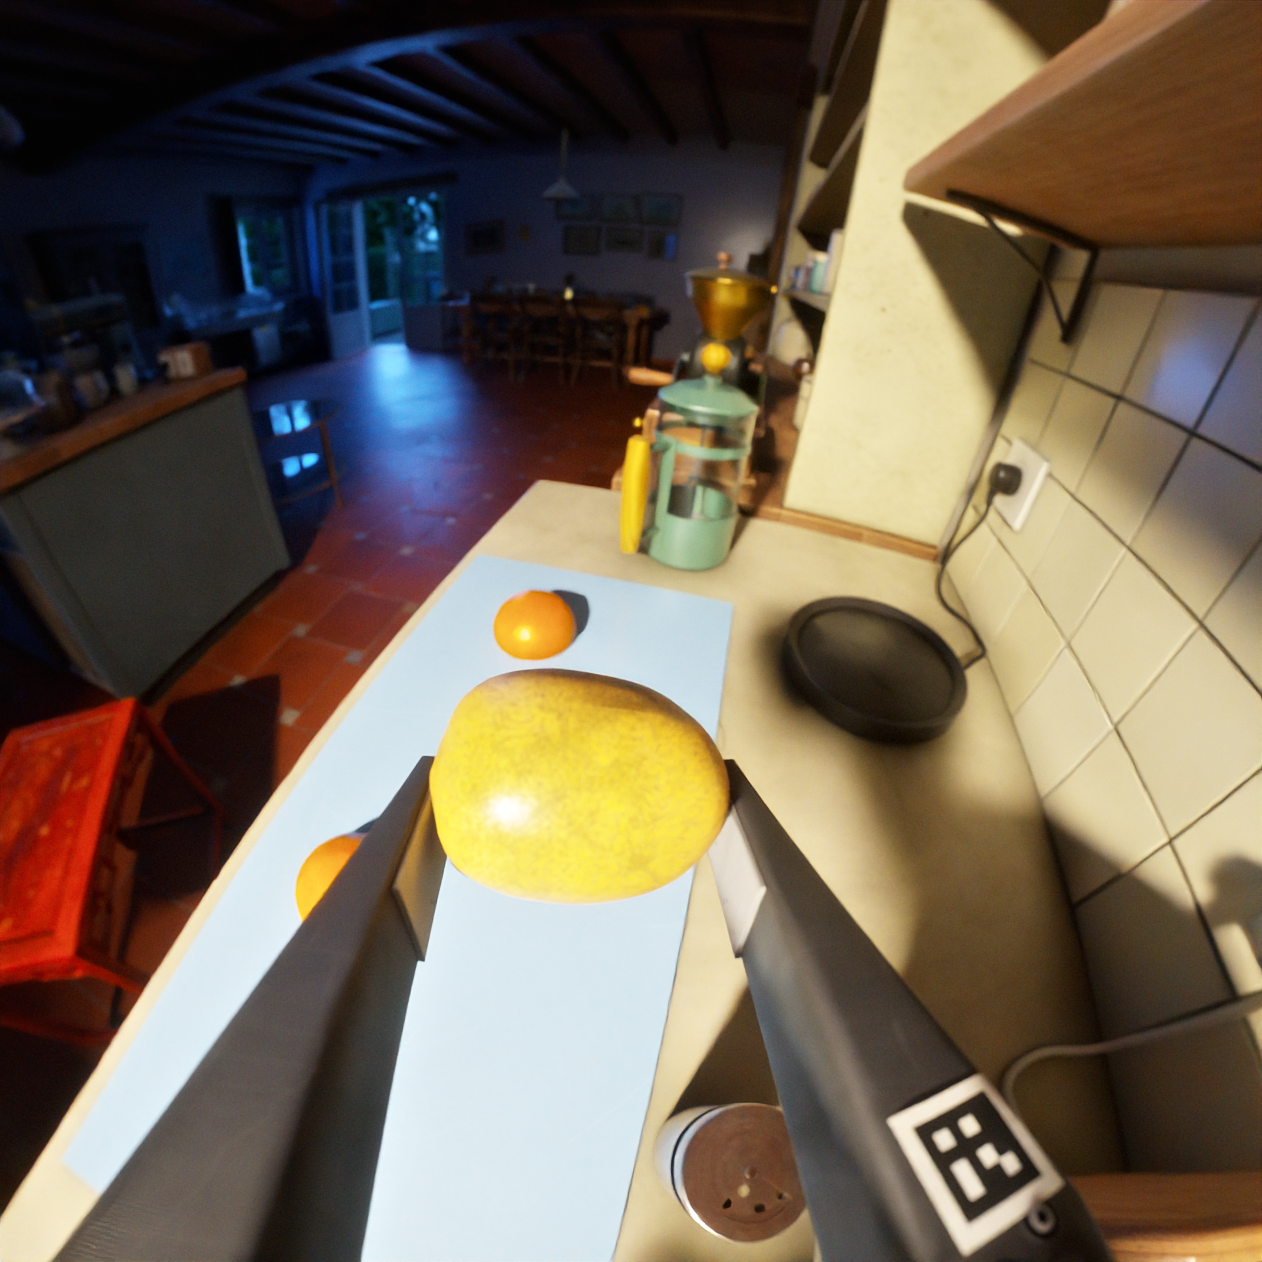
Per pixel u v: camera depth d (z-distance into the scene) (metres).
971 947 0.266
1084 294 0.334
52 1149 0.120
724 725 0.398
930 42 0.297
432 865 0.081
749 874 0.074
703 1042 0.227
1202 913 0.179
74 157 2.041
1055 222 0.295
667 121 3.519
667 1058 0.220
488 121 3.418
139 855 0.993
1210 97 0.087
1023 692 0.417
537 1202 0.159
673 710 0.079
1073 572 0.363
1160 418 0.262
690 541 0.532
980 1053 0.215
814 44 1.031
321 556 2.107
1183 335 0.229
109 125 1.846
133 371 1.180
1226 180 0.126
